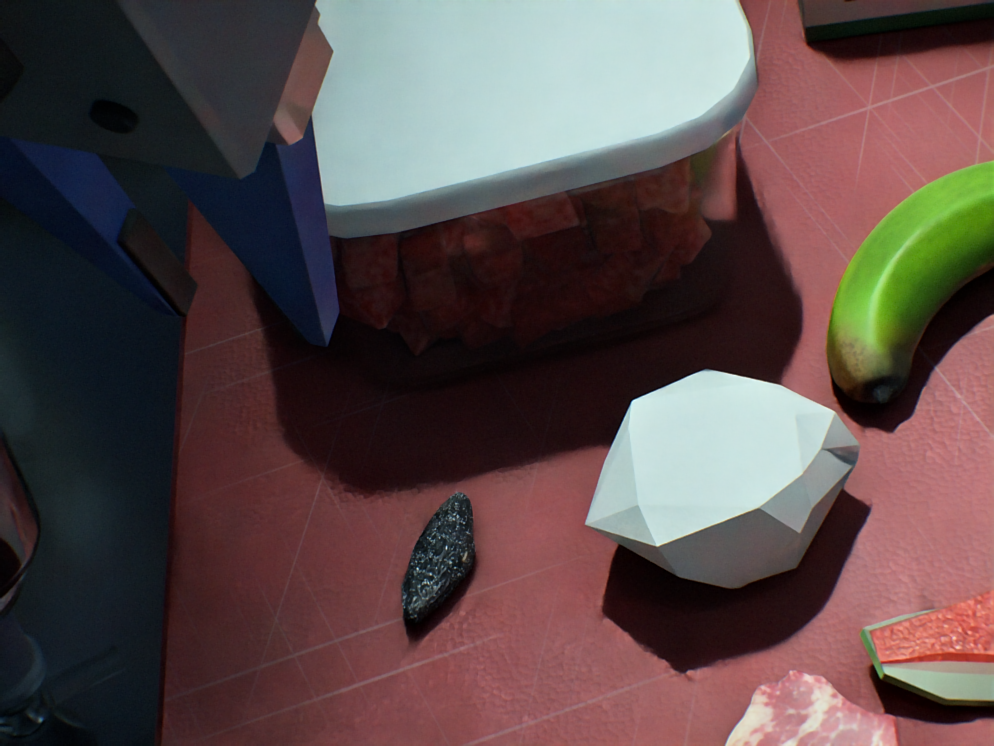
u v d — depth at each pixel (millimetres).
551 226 606
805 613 570
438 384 635
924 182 656
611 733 556
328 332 455
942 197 616
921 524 582
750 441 562
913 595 569
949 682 541
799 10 704
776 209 658
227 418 638
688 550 551
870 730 533
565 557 591
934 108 675
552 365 633
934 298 608
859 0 689
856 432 603
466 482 611
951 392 607
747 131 680
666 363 628
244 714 575
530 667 572
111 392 681
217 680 583
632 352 632
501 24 608
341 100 598
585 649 573
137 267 448
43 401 683
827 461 568
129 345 692
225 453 630
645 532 551
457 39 607
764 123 681
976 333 619
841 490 592
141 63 313
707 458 559
